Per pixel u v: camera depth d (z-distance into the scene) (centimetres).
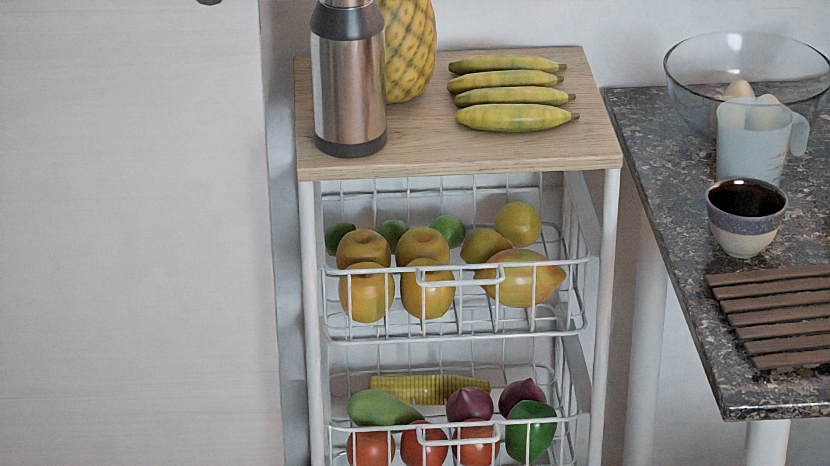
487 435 222.7
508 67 211.0
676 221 195.4
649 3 220.8
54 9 197.9
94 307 220.0
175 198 211.9
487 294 217.8
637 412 243.0
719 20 222.9
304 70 216.0
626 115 217.9
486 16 220.0
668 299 245.7
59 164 208.7
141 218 213.2
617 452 260.0
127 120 205.9
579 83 212.4
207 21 199.5
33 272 216.8
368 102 192.9
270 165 229.2
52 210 212.1
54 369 224.9
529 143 199.1
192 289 219.1
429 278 208.8
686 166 206.5
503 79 207.3
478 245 217.5
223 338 223.3
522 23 220.9
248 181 211.0
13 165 208.5
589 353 249.8
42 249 215.0
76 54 201.0
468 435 222.5
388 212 234.5
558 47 221.4
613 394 254.1
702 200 199.5
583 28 222.0
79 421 229.6
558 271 213.3
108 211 212.5
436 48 207.0
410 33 200.7
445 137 200.5
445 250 216.5
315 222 212.7
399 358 247.6
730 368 171.0
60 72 202.2
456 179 232.5
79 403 228.0
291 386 248.8
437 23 220.0
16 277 217.1
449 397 232.8
